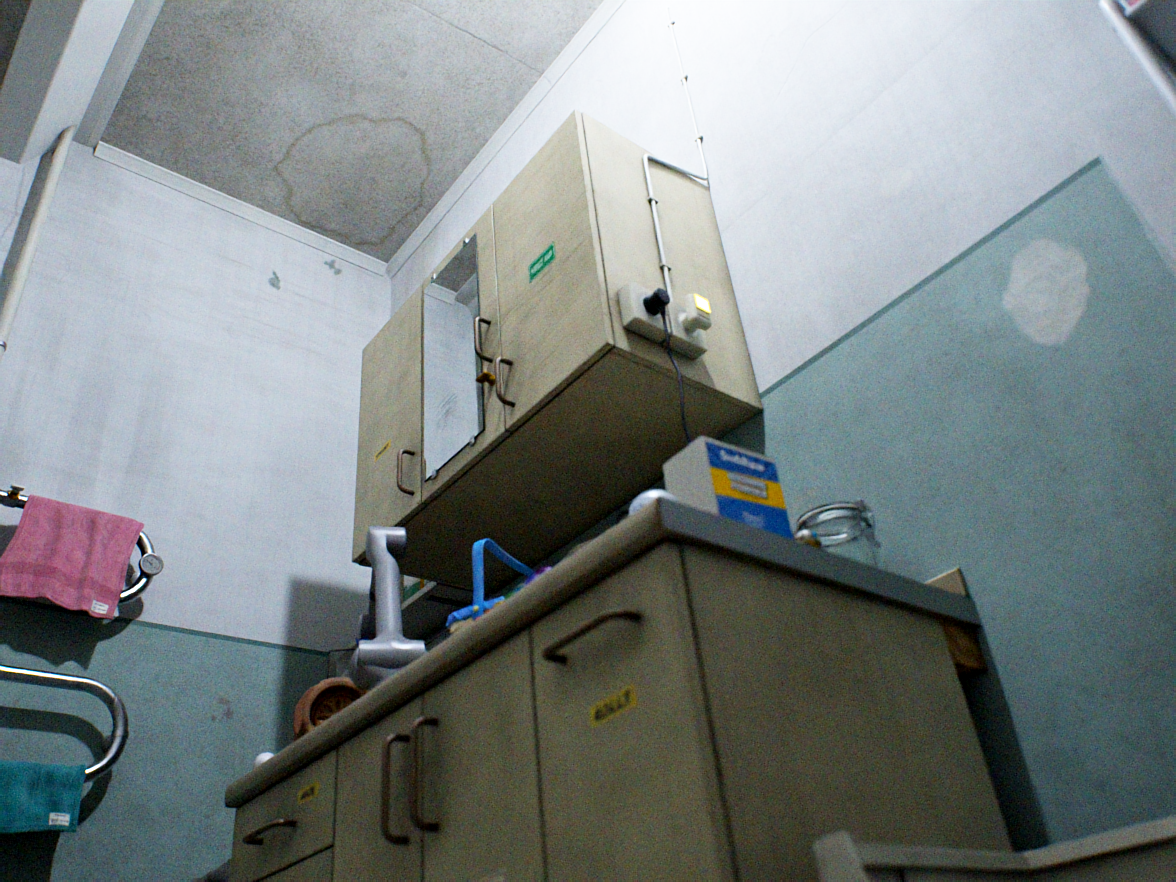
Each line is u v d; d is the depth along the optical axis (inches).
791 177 75.19
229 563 99.90
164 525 97.51
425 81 113.48
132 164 117.78
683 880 33.29
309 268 128.76
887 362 62.14
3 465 90.24
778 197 75.69
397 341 89.51
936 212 62.76
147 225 115.35
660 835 34.76
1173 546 45.29
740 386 69.27
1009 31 62.47
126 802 82.30
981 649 51.33
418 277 130.02
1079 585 48.26
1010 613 50.66
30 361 97.21
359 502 85.15
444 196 127.78
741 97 83.64
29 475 91.34
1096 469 49.36
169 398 105.31
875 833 38.11
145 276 111.45
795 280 71.28
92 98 110.14
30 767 75.85
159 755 85.99
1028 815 46.77
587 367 63.45
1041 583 49.84
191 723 89.23
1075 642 47.55
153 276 112.16
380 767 52.20
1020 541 51.44
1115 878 36.43
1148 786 43.04
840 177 70.85
